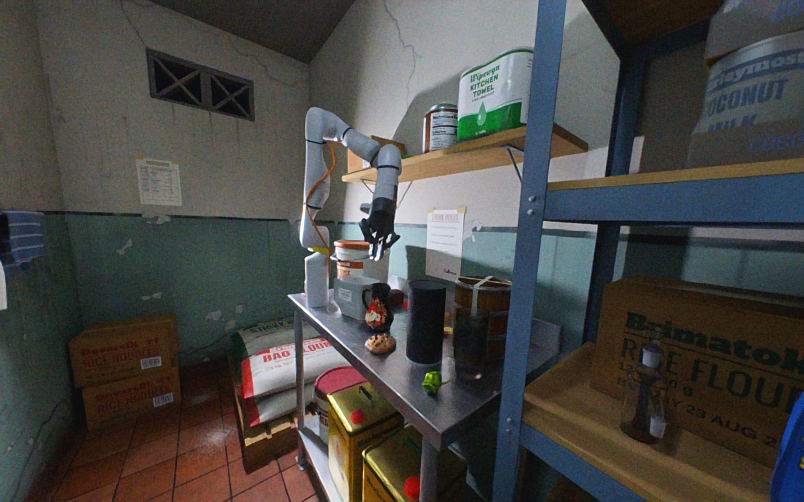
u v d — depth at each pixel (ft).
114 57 5.159
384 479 2.358
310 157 3.013
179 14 5.639
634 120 1.963
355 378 4.306
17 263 3.262
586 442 1.205
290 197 7.522
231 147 6.513
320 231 3.431
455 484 2.419
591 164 2.254
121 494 3.806
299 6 5.350
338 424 3.143
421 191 3.988
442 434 1.489
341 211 6.277
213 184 6.389
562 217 1.157
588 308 2.216
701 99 1.746
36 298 3.961
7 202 3.521
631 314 1.435
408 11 3.960
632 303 1.430
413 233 4.202
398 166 2.545
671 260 1.906
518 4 2.657
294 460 4.438
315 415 4.999
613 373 1.519
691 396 1.273
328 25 5.844
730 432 1.182
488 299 2.210
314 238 3.375
